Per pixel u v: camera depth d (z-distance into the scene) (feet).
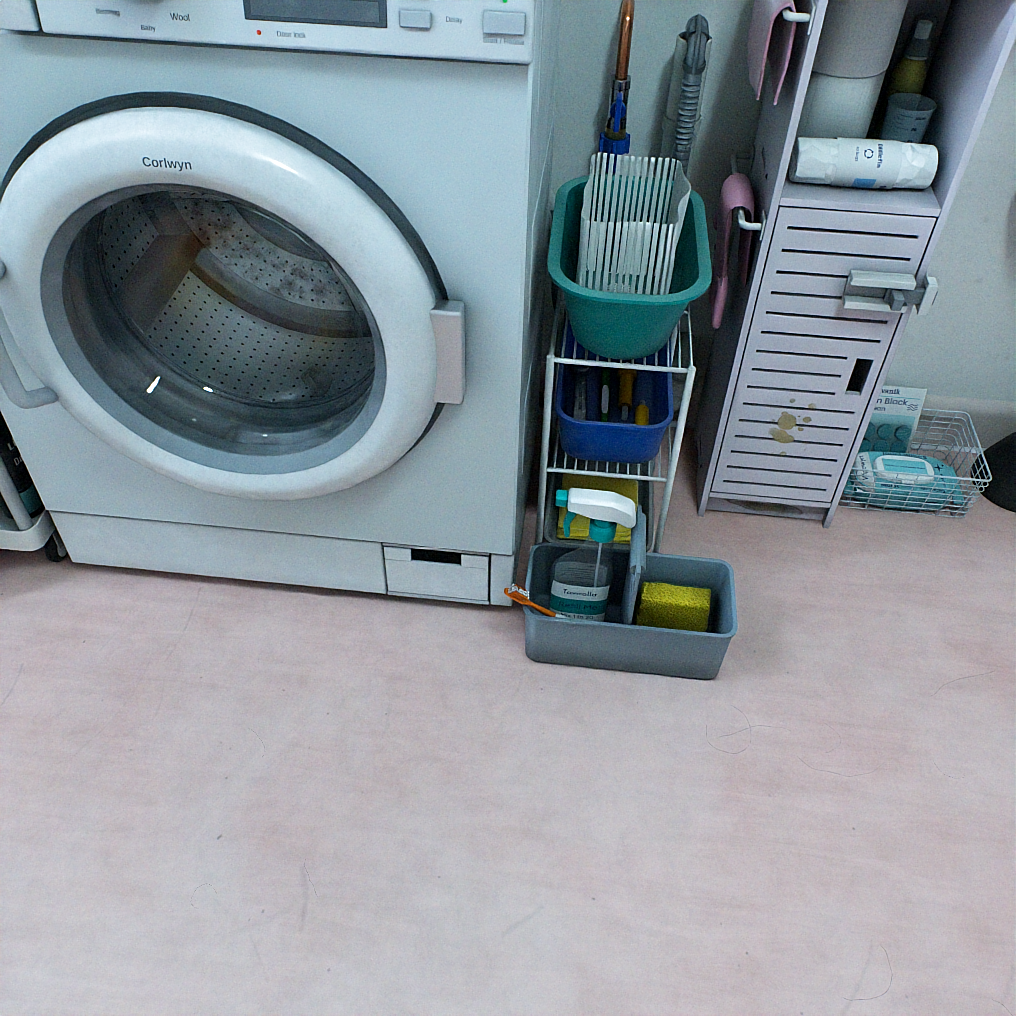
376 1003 2.987
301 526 3.785
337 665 3.890
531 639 3.802
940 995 3.038
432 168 2.652
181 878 3.254
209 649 3.934
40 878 3.244
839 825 3.441
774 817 3.458
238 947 3.098
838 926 3.186
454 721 3.715
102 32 2.451
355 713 3.731
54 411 3.486
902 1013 2.998
